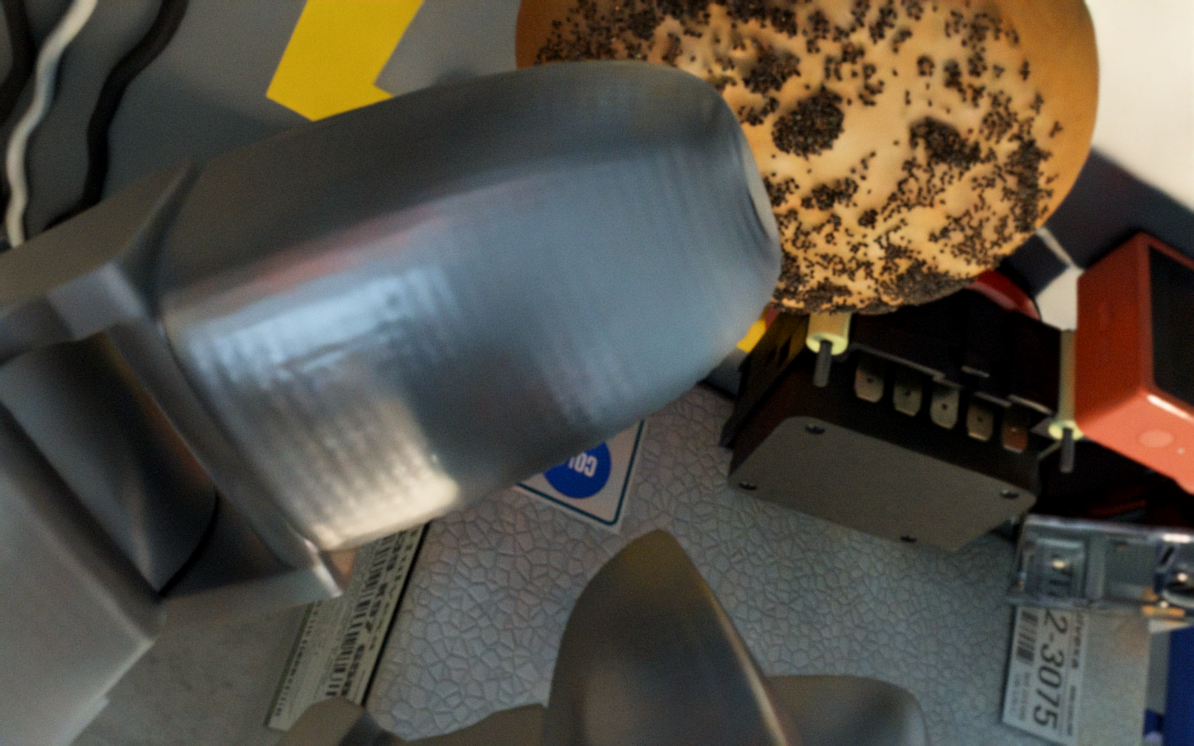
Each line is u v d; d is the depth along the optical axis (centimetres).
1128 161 19.0
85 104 28.6
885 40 13.5
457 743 9.3
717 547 29.6
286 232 5.4
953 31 13.3
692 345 5.7
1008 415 21.6
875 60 13.6
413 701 24.9
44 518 5.7
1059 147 14.7
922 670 31.0
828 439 22.3
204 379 5.6
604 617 6.3
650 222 5.3
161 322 5.6
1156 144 18.4
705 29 14.2
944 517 23.8
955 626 32.1
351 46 23.3
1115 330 19.9
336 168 5.6
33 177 33.3
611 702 5.6
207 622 6.9
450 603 26.1
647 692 5.5
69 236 6.3
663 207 5.3
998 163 14.5
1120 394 19.1
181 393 5.8
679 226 5.4
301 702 31.9
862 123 14.2
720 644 5.6
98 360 6.7
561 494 28.3
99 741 46.3
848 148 14.6
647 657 5.7
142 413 7.0
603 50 15.2
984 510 22.9
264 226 5.5
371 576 30.6
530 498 28.0
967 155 14.2
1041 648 33.1
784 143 14.7
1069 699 32.9
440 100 5.8
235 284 5.4
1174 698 45.1
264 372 5.5
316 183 5.6
